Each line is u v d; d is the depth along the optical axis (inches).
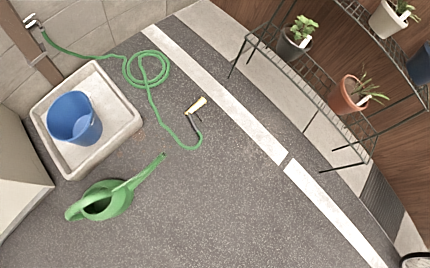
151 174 33.59
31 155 25.77
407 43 22.32
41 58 24.11
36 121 28.10
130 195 29.35
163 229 30.90
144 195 32.18
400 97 29.08
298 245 33.78
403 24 17.66
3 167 16.49
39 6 19.63
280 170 38.25
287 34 28.14
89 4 26.96
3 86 22.57
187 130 37.42
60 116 27.63
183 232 31.35
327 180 39.52
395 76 27.75
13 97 25.88
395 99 30.28
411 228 39.96
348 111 26.45
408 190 37.92
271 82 44.86
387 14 18.53
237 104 41.19
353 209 38.42
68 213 19.39
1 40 17.55
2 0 12.59
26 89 27.69
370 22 22.13
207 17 48.32
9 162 18.40
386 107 32.14
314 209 36.81
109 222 29.43
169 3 42.41
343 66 36.05
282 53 29.16
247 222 33.81
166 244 30.13
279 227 34.44
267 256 32.21
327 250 34.26
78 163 30.21
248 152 38.24
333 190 39.02
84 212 22.54
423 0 15.68
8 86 23.57
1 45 18.04
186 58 42.67
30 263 22.83
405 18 18.65
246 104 41.61
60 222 27.30
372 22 21.69
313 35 36.79
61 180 29.74
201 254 30.58
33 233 25.11
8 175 16.68
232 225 33.20
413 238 38.97
